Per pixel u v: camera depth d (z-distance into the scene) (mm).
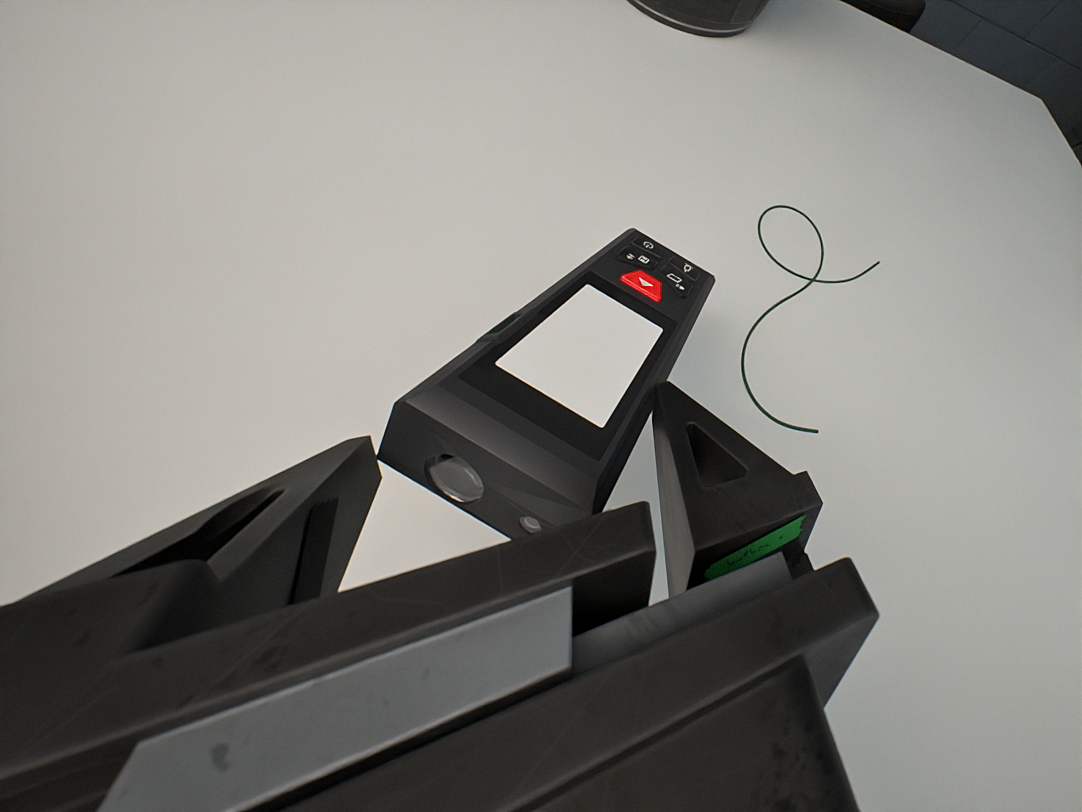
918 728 217
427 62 351
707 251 344
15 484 160
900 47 782
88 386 181
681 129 421
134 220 219
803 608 55
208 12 304
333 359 216
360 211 263
